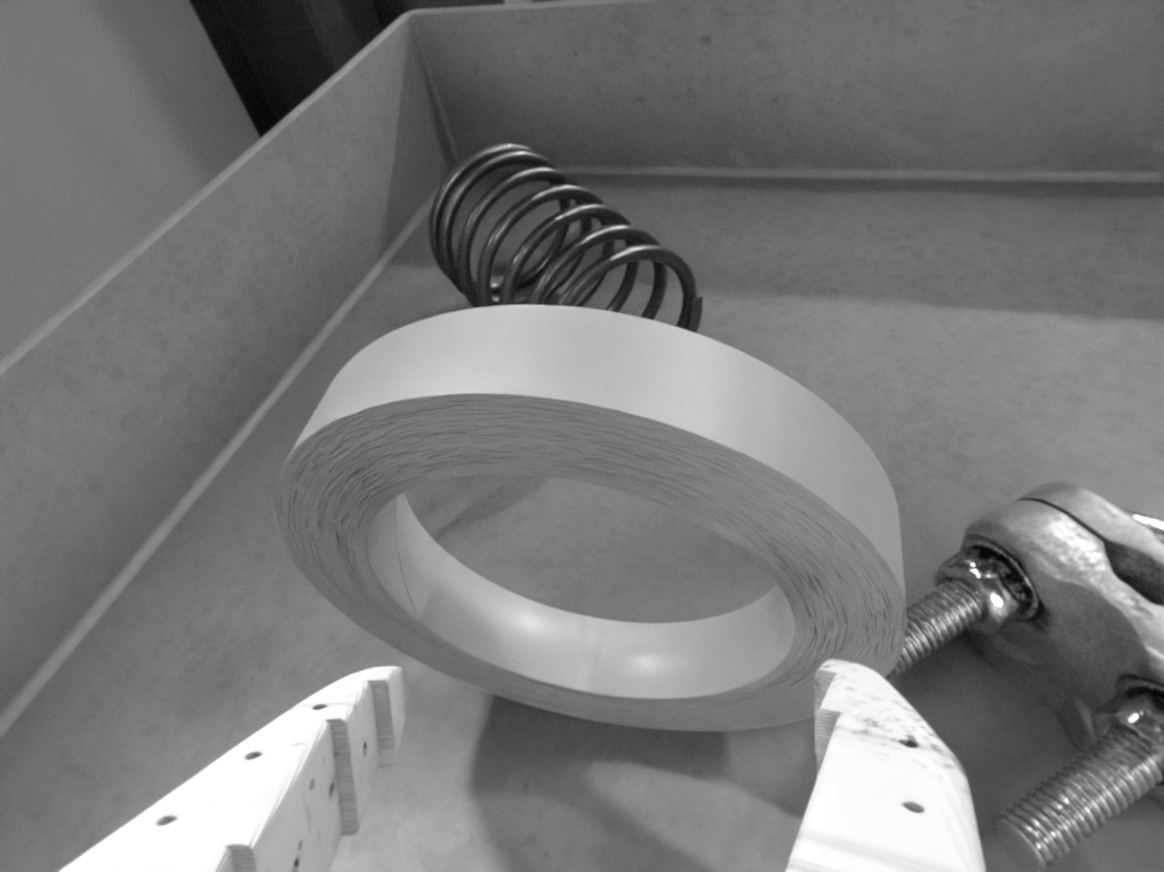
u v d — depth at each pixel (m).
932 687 0.167
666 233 0.301
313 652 0.201
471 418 0.099
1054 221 0.264
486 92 0.334
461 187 0.249
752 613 0.152
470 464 0.107
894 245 0.271
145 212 0.329
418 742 0.180
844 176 0.305
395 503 0.146
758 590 0.190
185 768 0.186
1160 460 0.195
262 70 0.375
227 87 0.359
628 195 0.325
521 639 0.168
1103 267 0.245
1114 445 0.200
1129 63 0.248
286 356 0.280
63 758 0.194
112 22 0.305
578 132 0.333
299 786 0.073
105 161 0.310
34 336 0.198
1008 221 0.269
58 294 0.300
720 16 0.278
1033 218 0.267
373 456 0.111
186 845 0.063
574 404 0.093
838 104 0.286
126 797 0.184
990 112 0.272
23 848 0.180
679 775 0.164
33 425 0.200
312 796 0.076
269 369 0.273
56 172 0.293
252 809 0.067
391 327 0.292
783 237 0.286
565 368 0.096
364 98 0.300
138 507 0.232
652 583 0.197
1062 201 0.271
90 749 0.194
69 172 0.298
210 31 0.430
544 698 0.171
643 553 0.203
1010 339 0.232
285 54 0.363
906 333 0.241
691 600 0.192
